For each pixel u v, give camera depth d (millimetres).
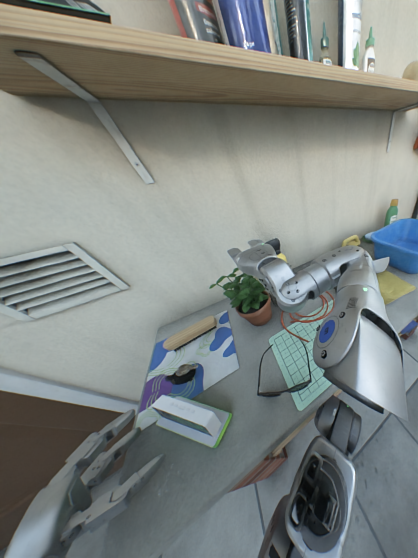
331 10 420
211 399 373
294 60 292
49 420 522
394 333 168
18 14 160
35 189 309
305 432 858
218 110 394
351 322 135
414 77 483
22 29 164
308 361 391
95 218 369
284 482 731
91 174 337
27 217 319
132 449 317
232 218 532
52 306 394
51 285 383
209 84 297
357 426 380
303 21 305
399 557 571
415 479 701
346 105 525
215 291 627
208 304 637
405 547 584
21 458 534
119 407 626
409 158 892
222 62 247
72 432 594
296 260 789
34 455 553
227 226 535
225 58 247
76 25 178
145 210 408
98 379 544
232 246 578
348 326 133
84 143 315
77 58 201
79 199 343
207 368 431
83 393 527
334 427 366
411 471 719
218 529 652
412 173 978
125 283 452
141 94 302
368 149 705
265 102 415
